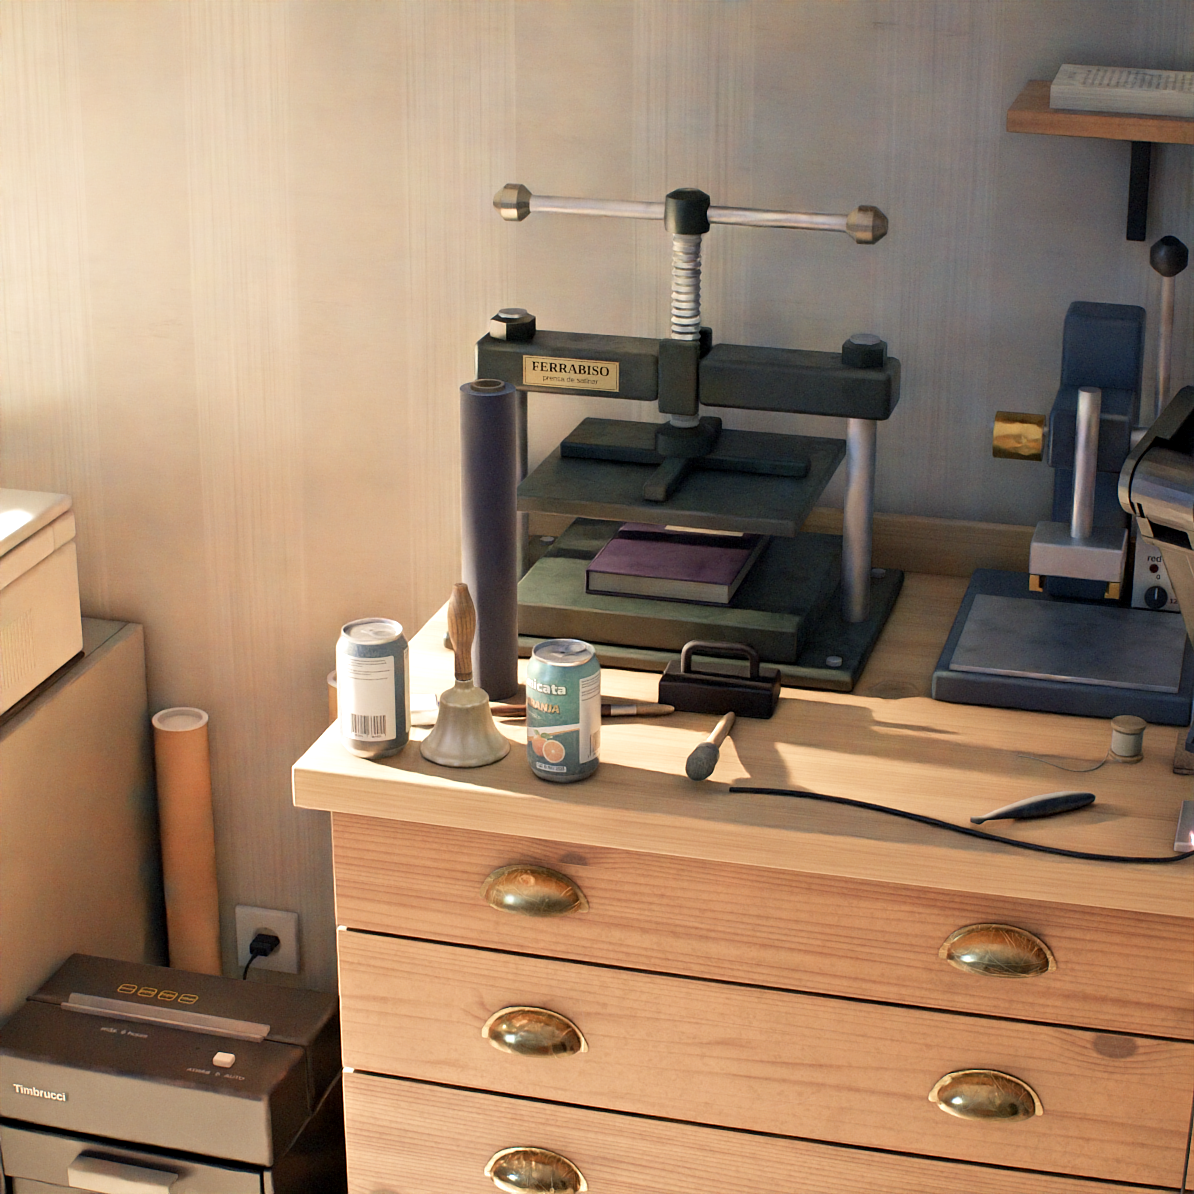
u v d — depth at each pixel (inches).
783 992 88.85
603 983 90.74
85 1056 104.54
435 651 99.82
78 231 115.37
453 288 111.23
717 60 104.60
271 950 124.46
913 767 89.52
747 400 98.19
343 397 114.44
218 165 112.36
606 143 107.12
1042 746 91.21
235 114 111.33
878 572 105.80
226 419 116.45
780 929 88.03
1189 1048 85.22
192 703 122.04
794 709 94.44
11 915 109.72
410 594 116.80
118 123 113.03
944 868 83.79
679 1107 91.61
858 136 104.03
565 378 99.95
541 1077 92.82
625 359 99.04
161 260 114.69
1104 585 101.20
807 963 88.18
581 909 89.86
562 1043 91.23
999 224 103.62
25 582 109.58
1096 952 85.00
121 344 116.68
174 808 119.29
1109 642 96.96
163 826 120.10
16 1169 106.81
